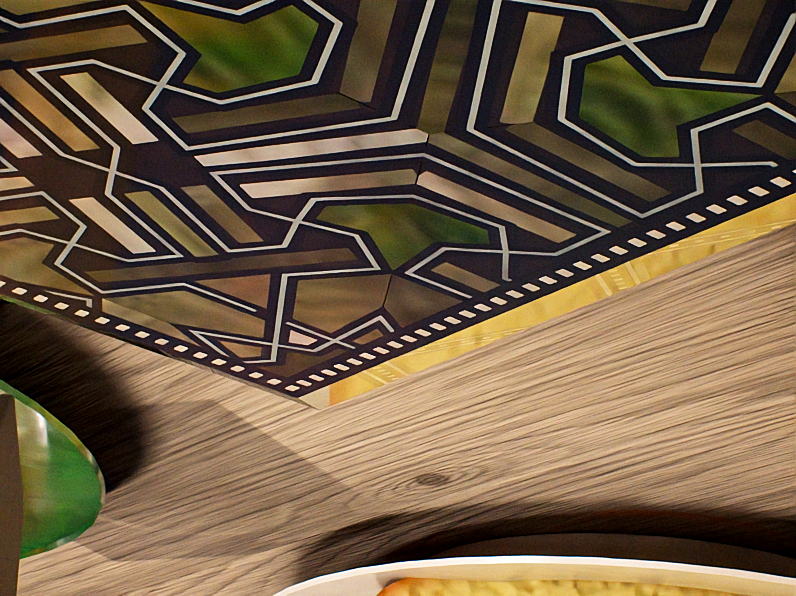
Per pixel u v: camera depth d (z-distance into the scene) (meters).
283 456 0.490
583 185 0.185
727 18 0.155
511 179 0.186
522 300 0.212
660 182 0.183
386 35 0.164
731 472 0.464
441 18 0.160
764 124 0.170
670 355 0.400
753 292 0.367
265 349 0.234
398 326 0.223
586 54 0.163
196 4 0.163
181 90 0.177
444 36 0.163
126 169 0.193
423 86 0.171
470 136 0.179
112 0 0.163
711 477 0.469
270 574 0.600
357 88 0.173
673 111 0.170
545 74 0.167
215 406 0.461
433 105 0.174
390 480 0.499
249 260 0.210
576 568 0.479
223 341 0.233
